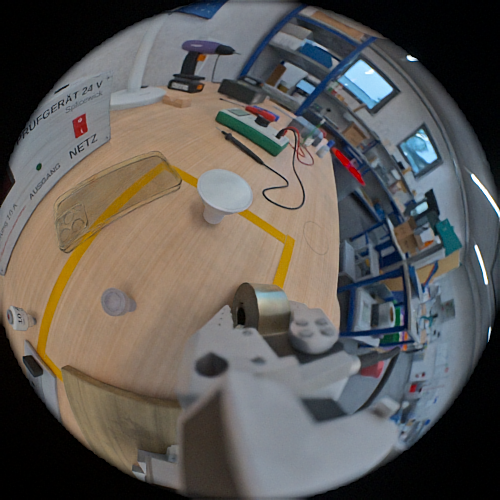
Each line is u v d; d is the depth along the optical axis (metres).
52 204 0.078
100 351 0.074
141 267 0.122
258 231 0.196
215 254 0.160
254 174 0.240
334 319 0.555
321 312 0.076
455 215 1.588
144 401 0.065
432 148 1.196
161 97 0.224
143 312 0.109
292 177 0.293
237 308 0.133
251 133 0.268
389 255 1.909
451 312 1.955
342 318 1.454
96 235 0.107
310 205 0.279
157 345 0.103
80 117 0.054
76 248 0.091
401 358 2.112
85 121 0.067
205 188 0.117
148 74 0.201
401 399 1.756
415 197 2.204
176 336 0.114
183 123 0.225
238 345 0.054
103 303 0.064
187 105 0.254
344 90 1.554
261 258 0.183
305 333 0.054
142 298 0.113
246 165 0.242
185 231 0.154
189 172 0.185
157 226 0.142
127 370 0.080
